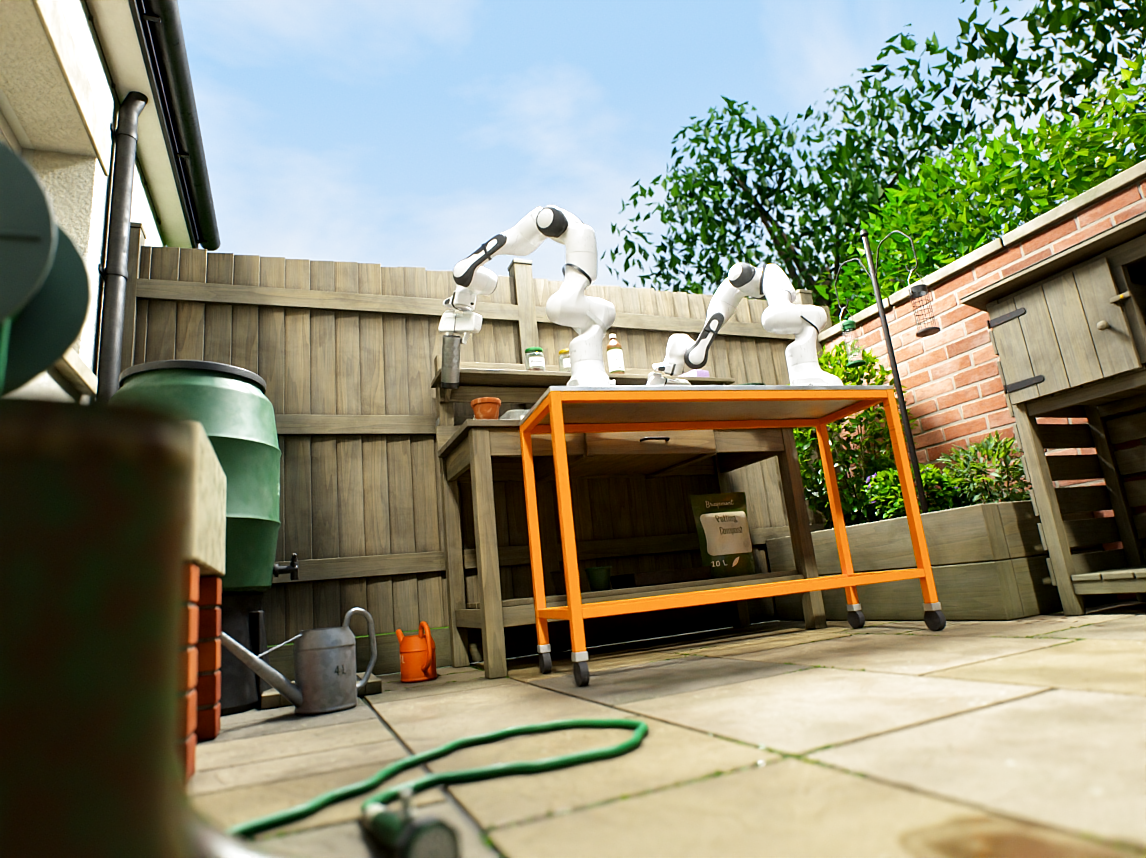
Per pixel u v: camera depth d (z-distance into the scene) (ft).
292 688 5.626
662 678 5.842
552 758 3.230
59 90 6.677
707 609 10.391
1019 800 2.214
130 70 8.191
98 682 0.928
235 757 4.168
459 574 8.746
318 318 9.245
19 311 2.945
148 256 8.565
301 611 8.236
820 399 7.420
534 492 7.431
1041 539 7.356
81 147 7.505
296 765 3.799
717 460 10.758
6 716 0.856
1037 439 7.468
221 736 4.964
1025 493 8.559
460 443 8.296
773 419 8.630
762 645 7.538
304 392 8.907
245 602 6.575
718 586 8.355
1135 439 7.771
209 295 8.670
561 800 2.741
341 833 2.575
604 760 3.307
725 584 8.401
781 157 21.612
